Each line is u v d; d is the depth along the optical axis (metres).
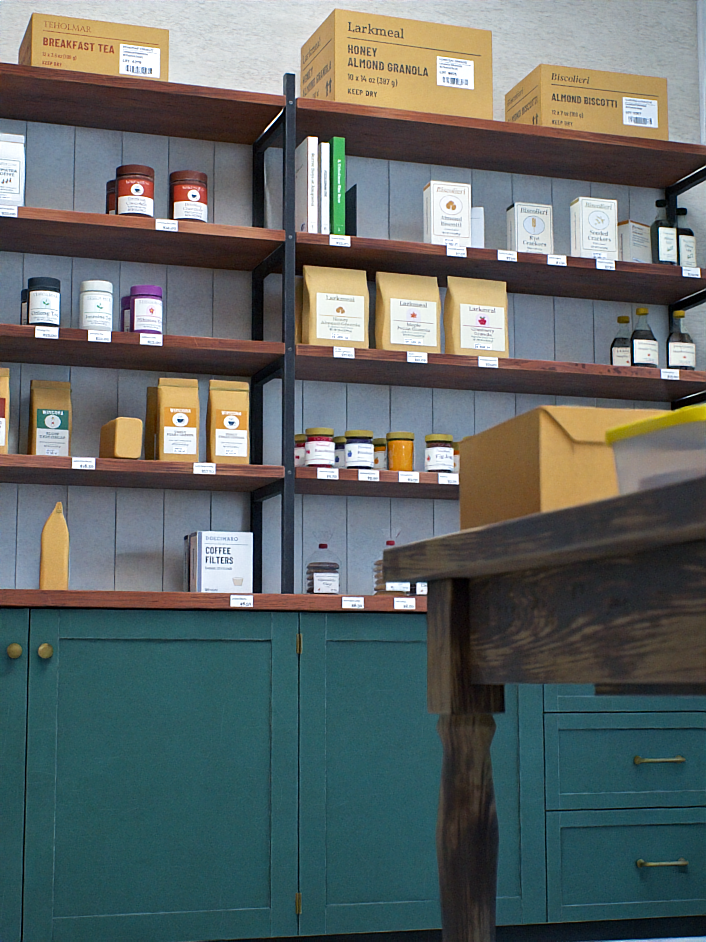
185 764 3.618
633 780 3.963
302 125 4.096
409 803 3.773
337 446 4.049
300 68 4.289
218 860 3.615
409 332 4.021
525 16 4.567
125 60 3.877
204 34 4.253
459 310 4.068
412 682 3.813
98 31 3.865
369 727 3.765
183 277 4.139
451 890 1.910
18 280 4.003
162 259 4.079
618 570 1.600
